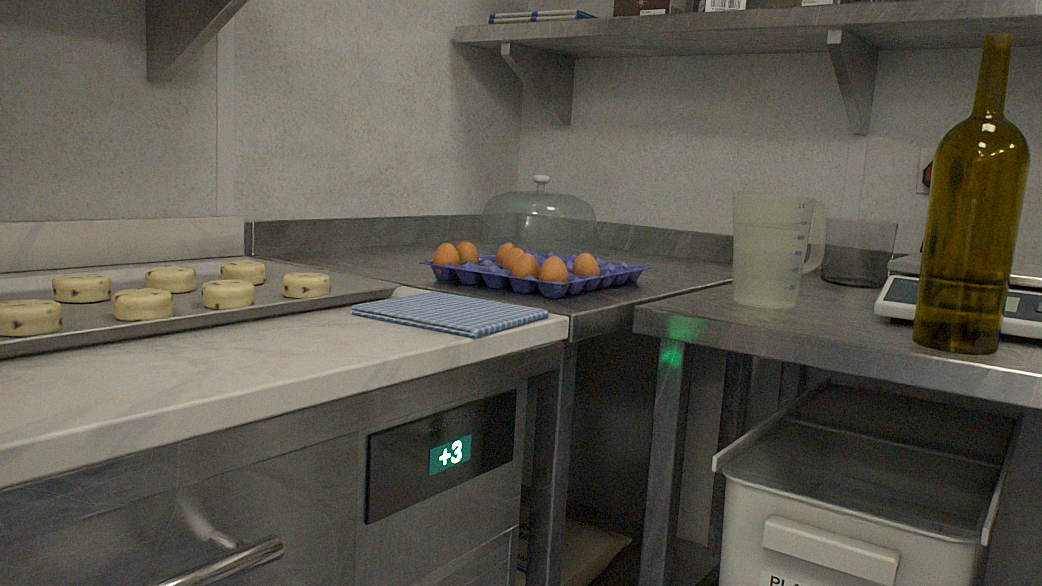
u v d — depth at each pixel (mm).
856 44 1454
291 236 1525
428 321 929
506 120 2046
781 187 1724
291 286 1053
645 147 1899
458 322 923
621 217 1953
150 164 1307
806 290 1426
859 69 1493
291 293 1055
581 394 2068
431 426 939
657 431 1198
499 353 941
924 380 953
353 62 1618
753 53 1720
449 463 975
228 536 683
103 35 1220
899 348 977
